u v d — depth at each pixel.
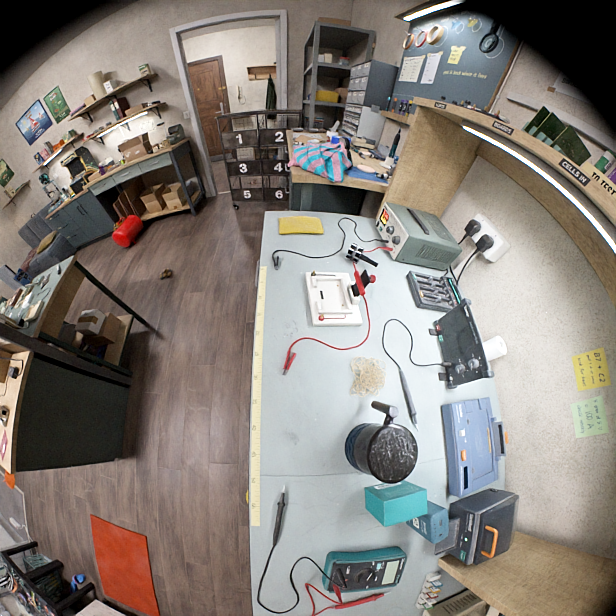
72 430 0.658
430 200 0.395
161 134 1.001
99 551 0.746
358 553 0.245
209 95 1.239
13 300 0.519
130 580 0.699
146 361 1.208
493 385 0.341
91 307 1.408
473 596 0.148
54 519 0.773
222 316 1.303
